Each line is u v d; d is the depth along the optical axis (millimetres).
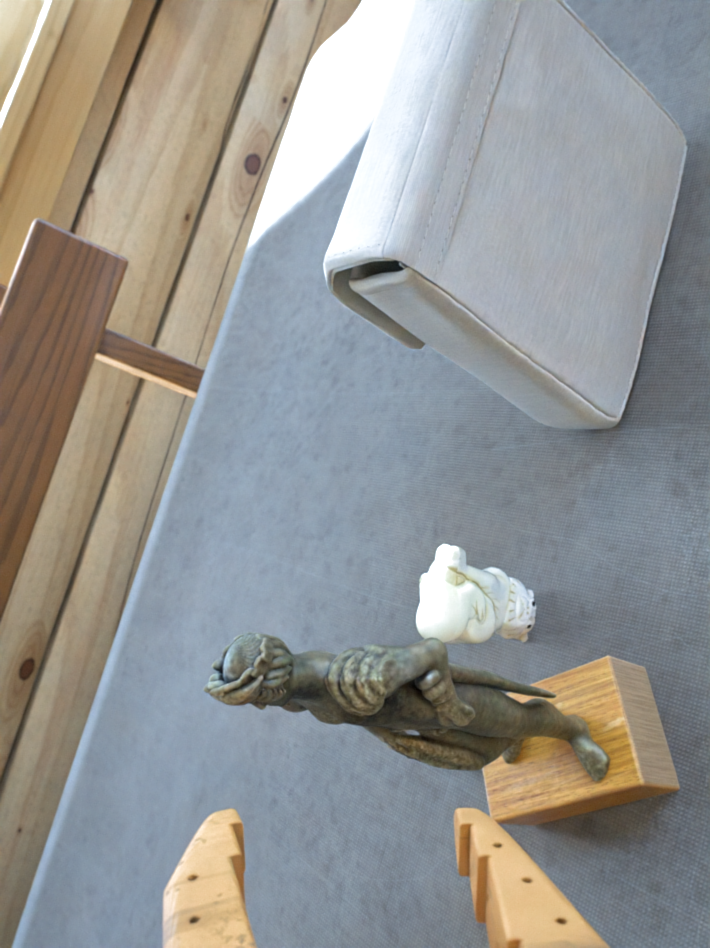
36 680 1241
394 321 281
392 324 280
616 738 250
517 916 124
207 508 539
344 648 395
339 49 603
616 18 390
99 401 1240
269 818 397
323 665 191
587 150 281
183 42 1277
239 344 572
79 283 858
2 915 1210
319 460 461
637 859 257
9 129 1089
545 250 271
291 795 390
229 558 501
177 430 1321
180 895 129
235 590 484
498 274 259
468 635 281
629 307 305
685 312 309
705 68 339
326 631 409
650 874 253
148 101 1254
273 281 568
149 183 1258
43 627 1224
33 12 1184
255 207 1376
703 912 238
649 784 242
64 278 850
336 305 500
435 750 225
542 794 263
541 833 285
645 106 303
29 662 1215
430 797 327
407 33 265
